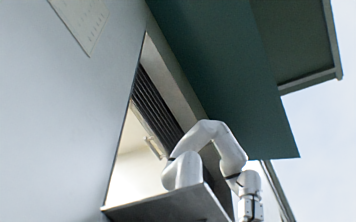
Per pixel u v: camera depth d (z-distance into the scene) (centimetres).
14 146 53.3
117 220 72.0
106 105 86.2
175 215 70.2
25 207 51.4
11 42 60.5
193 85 182.9
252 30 148.9
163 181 102.3
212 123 117.4
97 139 76.9
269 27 219.1
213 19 150.2
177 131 174.1
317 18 214.2
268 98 175.2
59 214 57.7
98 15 98.9
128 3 129.7
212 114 195.6
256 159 215.2
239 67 165.7
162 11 154.3
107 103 87.1
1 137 51.4
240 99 181.1
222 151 116.7
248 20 145.9
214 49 161.9
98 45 93.2
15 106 56.3
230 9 144.5
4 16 61.0
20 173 52.6
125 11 123.5
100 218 68.6
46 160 59.0
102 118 82.1
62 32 77.8
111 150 81.2
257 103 179.8
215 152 187.1
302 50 229.7
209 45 161.0
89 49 86.7
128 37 117.5
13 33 61.8
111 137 83.2
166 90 159.3
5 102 54.5
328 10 206.5
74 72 77.0
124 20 119.3
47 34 71.9
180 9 151.0
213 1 143.9
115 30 108.4
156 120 158.0
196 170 93.6
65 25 80.1
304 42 225.6
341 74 237.1
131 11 130.0
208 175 199.7
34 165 55.9
